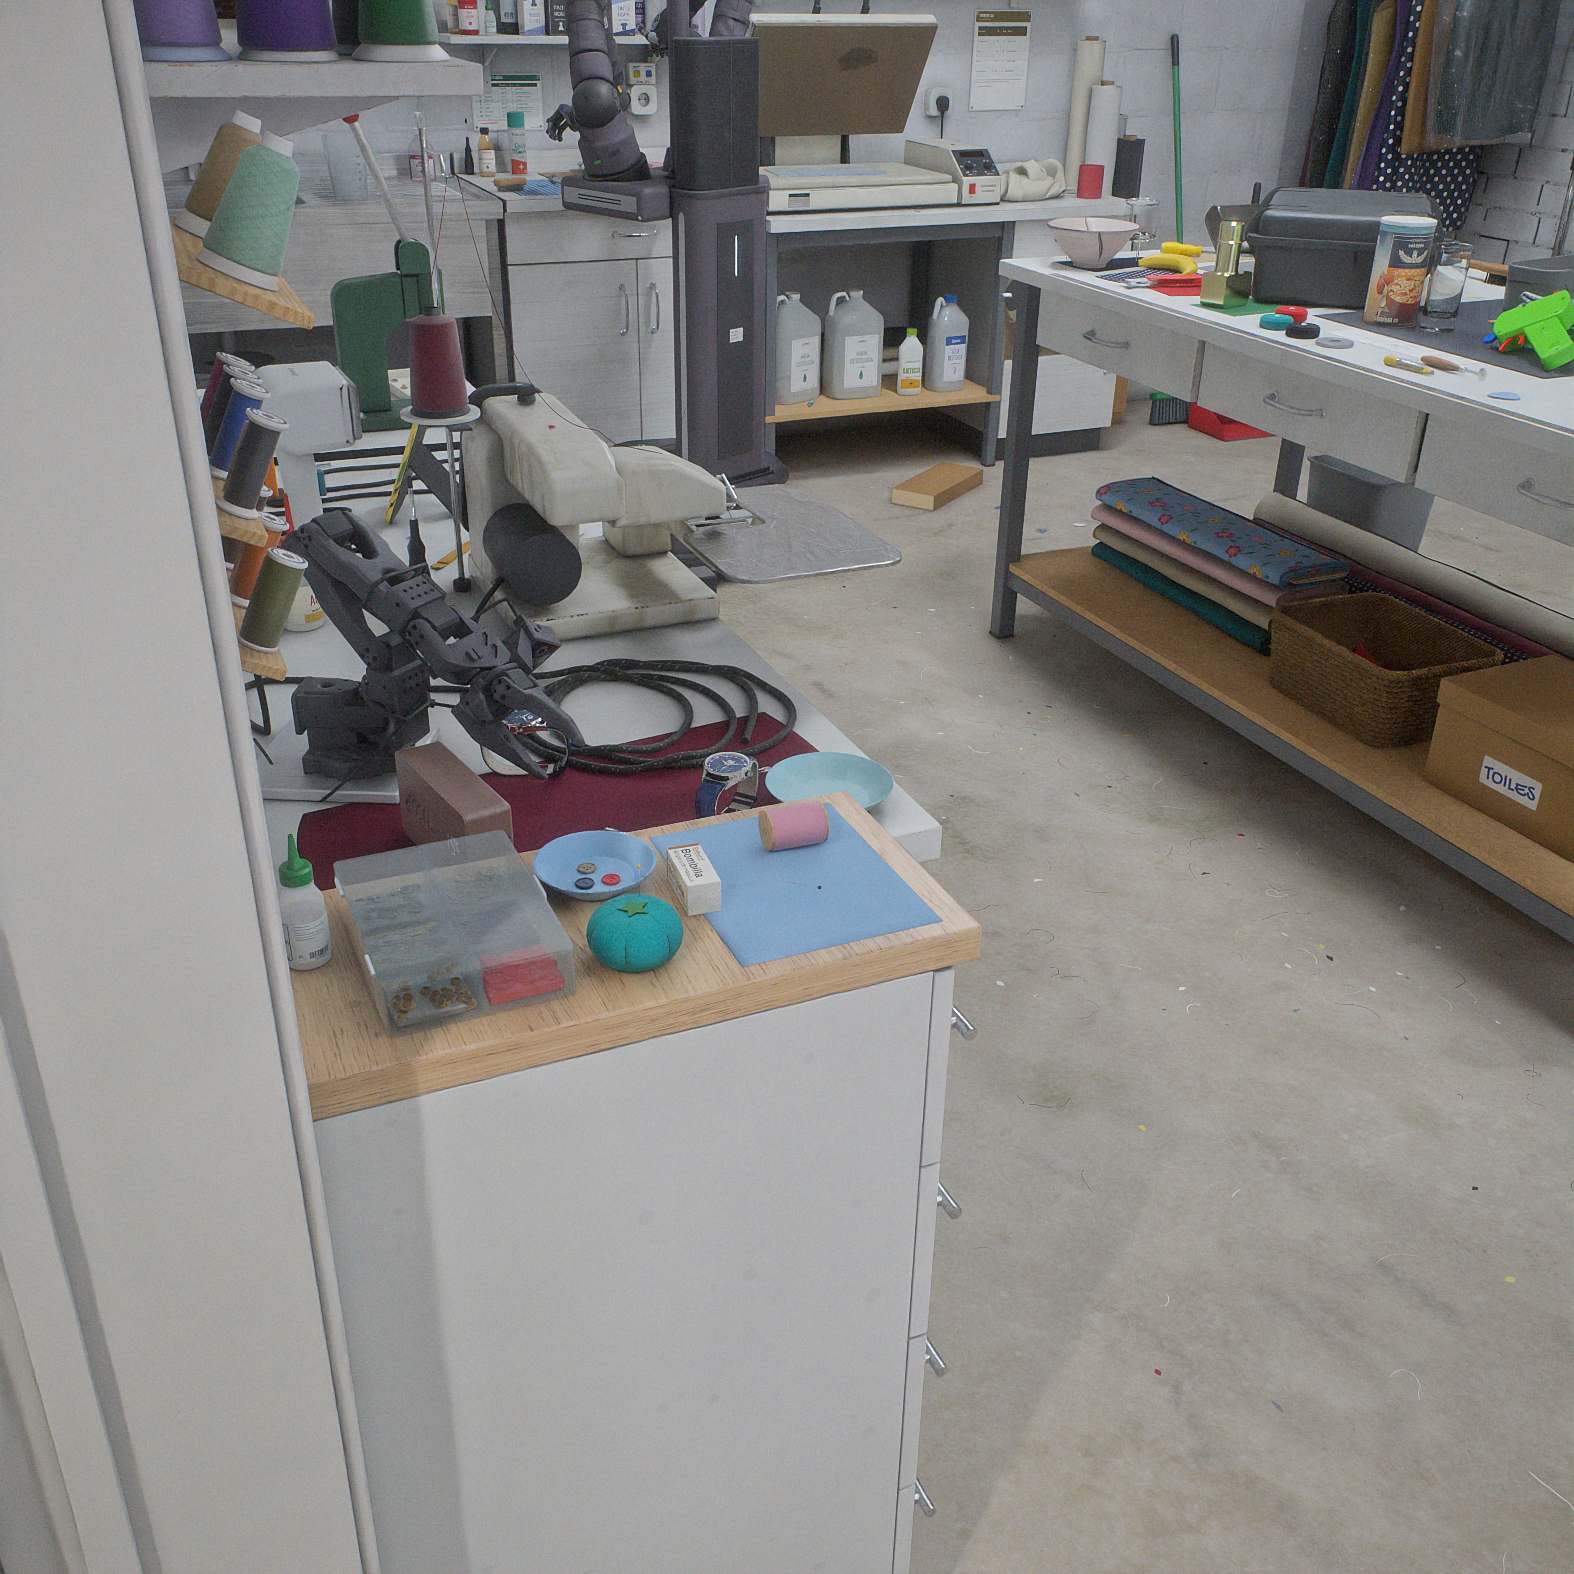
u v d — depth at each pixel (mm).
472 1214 1081
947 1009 1183
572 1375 1187
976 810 3136
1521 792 2653
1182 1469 1767
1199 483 5171
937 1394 1852
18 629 726
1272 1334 1943
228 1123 885
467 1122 1045
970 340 5331
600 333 4600
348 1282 1063
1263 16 5677
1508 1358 1918
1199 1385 1871
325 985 1078
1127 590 3695
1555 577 4409
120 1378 930
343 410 1759
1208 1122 2297
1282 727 3036
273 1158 907
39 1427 922
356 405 1767
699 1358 1236
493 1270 1111
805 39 4672
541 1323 1151
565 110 4231
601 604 1804
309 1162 925
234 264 799
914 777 3260
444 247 4296
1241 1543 1686
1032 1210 2128
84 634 739
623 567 1915
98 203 666
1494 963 2682
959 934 1152
